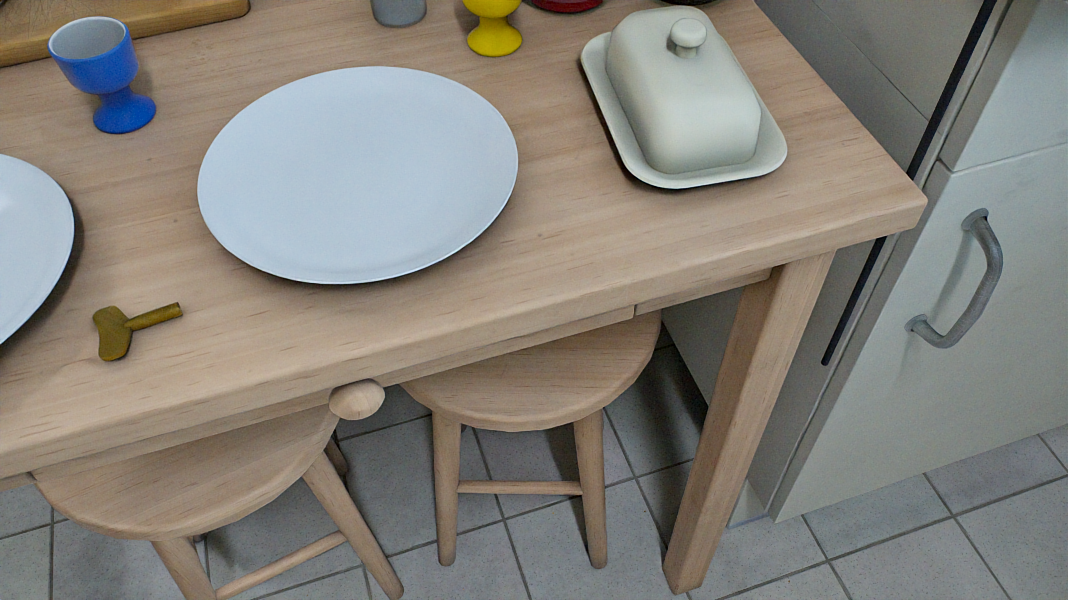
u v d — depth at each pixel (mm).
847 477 986
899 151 622
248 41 647
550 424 789
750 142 541
